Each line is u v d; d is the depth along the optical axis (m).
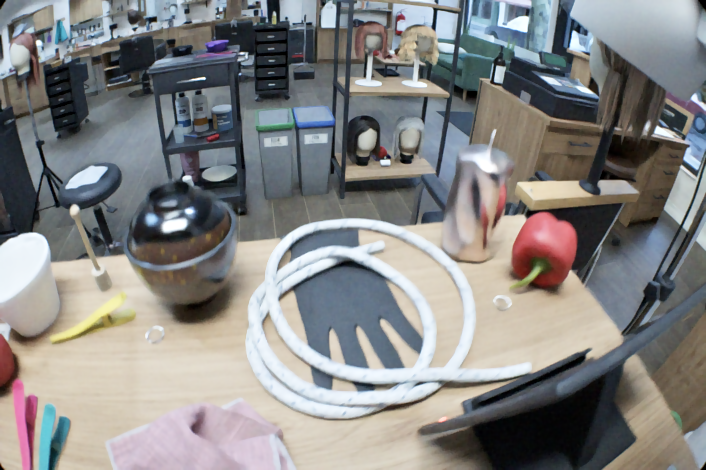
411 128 2.152
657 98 0.503
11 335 0.280
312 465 0.240
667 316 0.136
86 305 0.339
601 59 0.573
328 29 5.091
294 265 0.398
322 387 0.297
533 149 1.605
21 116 4.223
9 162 1.499
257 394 0.287
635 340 0.126
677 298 1.605
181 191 0.316
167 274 0.285
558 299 0.389
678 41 0.350
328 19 4.981
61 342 0.292
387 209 2.165
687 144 1.793
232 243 0.326
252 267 0.412
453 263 0.417
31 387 0.239
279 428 0.250
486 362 0.322
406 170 2.270
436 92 1.956
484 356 0.328
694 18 0.303
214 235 0.307
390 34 5.334
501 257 0.447
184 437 0.206
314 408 0.270
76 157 2.699
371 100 3.883
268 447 0.230
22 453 0.175
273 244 0.446
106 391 0.262
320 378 0.304
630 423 0.248
